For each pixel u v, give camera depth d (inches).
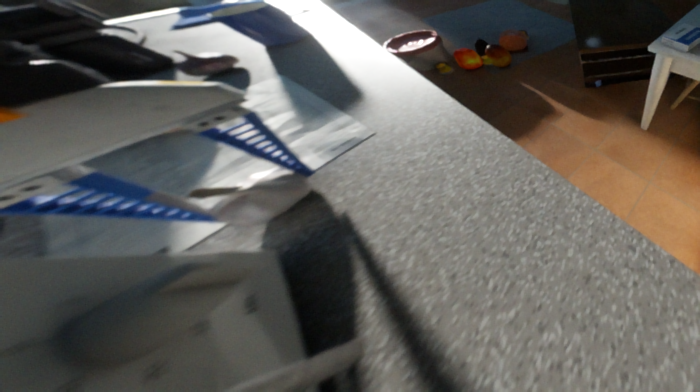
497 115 51.32
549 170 10.01
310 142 11.30
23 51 5.97
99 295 4.44
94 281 4.54
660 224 34.06
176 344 4.55
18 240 8.21
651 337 6.22
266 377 3.70
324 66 16.42
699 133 46.75
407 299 6.87
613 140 45.72
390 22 90.02
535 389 5.59
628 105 53.17
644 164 41.60
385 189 9.46
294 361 5.47
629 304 6.72
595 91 57.08
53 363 3.62
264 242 8.06
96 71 16.32
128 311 4.10
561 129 48.03
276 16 17.94
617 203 36.44
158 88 6.95
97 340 3.87
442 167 10.19
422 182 9.67
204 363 4.58
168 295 4.38
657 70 30.66
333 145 11.14
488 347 6.12
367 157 10.63
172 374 4.23
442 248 7.85
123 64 15.16
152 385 4.01
